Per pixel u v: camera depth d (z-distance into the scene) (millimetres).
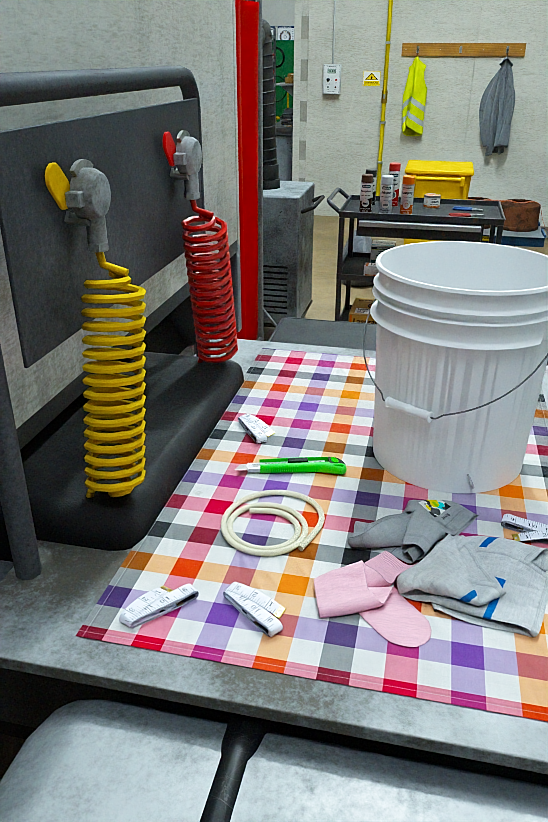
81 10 1189
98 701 865
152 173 1213
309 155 7786
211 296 1389
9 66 1012
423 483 1185
